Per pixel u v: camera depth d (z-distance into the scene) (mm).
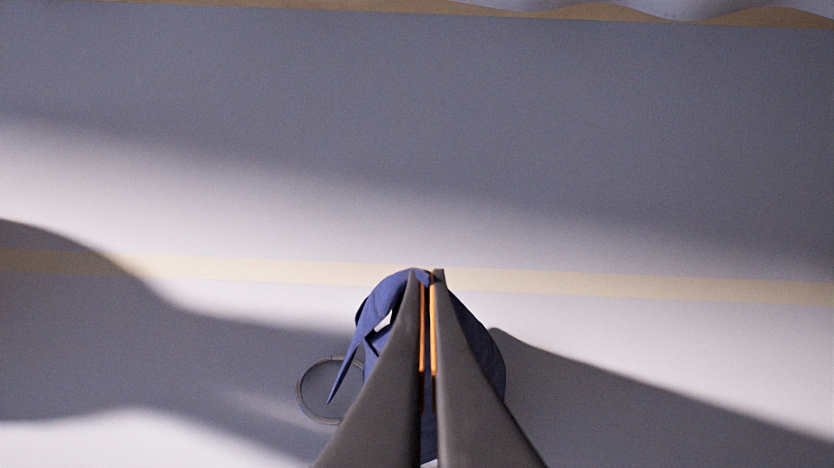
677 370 562
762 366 564
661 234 610
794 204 622
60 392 553
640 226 613
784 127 655
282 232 609
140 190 625
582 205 621
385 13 707
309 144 645
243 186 627
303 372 552
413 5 868
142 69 678
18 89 668
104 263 597
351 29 699
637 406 551
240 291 588
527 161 639
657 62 684
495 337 573
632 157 641
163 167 635
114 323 576
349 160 638
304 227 611
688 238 609
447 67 680
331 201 622
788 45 693
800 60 686
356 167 636
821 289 590
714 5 684
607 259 600
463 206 620
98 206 619
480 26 701
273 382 557
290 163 637
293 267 596
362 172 634
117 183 628
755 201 623
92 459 533
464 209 619
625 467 532
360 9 882
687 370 562
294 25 700
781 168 637
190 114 658
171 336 572
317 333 573
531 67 681
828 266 599
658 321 579
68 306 582
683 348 569
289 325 576
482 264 598
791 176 634
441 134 650
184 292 587
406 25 701
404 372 154
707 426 545
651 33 698
